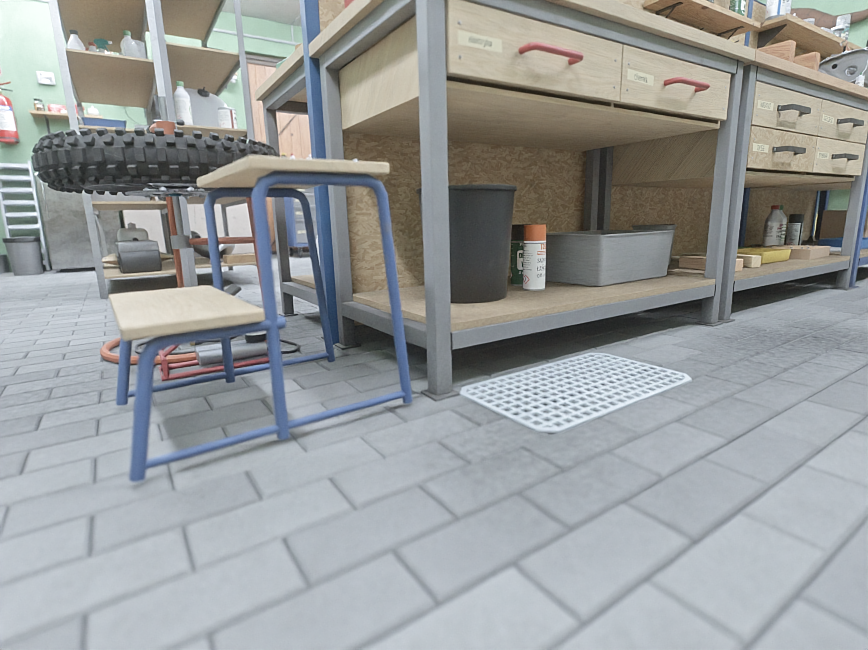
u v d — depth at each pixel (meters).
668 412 0.918
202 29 3.445
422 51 0.890
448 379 1.026
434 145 0.914
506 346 1.422
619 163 1.954
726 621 0.447
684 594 0.480
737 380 1.084
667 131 1.512
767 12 2.443
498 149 1.722
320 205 1.396
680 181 1.875
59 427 0.926
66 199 4.104
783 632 0.434
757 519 0.597
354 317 1.345
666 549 0.544
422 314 1.115
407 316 1.164
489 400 1.001
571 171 1.942
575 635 0.439
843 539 0.559
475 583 0.507
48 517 0.638
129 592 0.504
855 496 0.636
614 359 1.267
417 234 1.595
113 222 4.312
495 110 1.150
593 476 0.701
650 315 1.798
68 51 2.361
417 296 1.380
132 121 4.752
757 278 1.733
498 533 0.580
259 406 1.005
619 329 1.596
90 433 0.895
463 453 0.780
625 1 1.952
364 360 1.316
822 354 1.260
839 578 0.495
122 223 4.843
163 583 0.520
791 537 0.566
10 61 4.205
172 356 1.327
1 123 4.117
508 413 0.922
